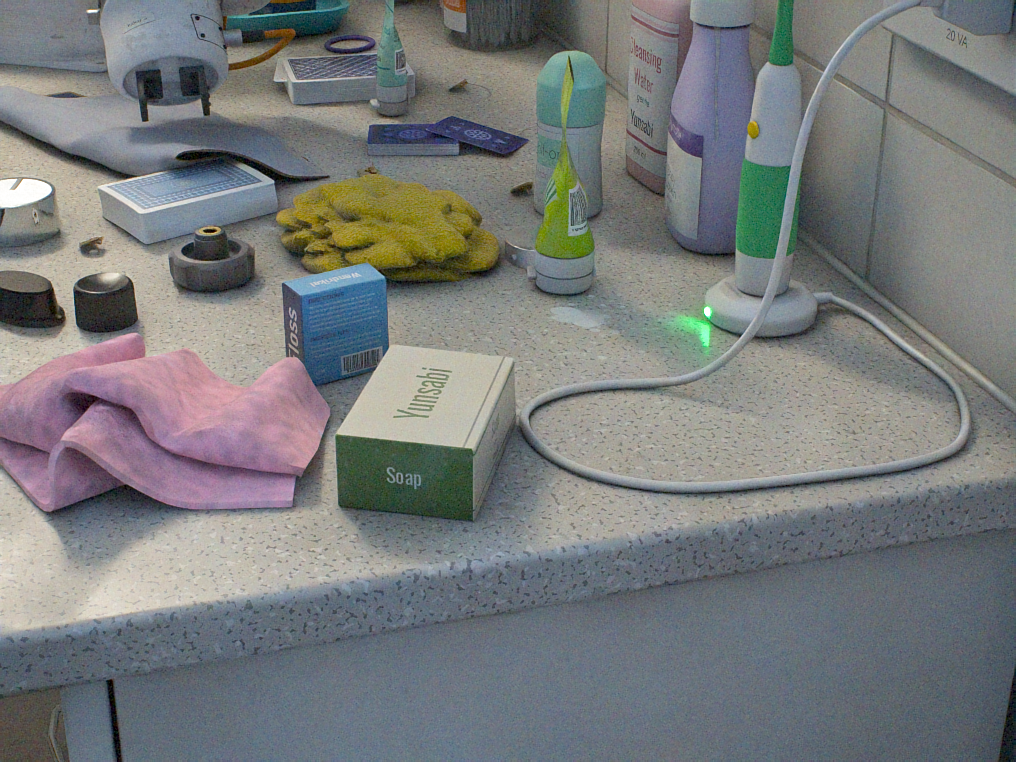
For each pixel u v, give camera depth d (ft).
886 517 2.298
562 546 2.172
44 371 2.361
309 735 2.222
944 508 2.322
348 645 2.176
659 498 2.279
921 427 2.469
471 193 3.349
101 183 3.387
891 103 2.771
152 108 3.814
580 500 2.273
